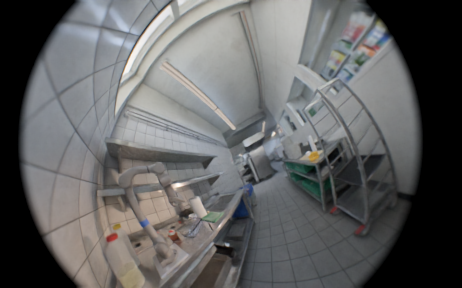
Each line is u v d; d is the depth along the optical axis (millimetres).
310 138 734
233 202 778
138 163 498
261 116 3352
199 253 129
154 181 583
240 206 1207
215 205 983
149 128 778
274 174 3434
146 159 580
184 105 1816
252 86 1887
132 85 434
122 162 331
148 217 294
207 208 832
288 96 1179
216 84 1586
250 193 1783
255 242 447
